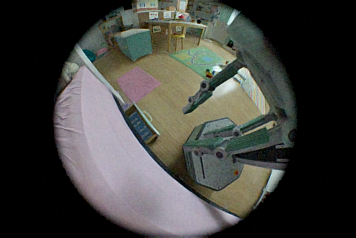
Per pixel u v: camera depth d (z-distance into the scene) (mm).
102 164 78
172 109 708
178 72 892
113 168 94
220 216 134
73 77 107
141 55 937
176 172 526
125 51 860
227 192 449
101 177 61
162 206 94
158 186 158
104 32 788
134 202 65
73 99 88
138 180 125
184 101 748
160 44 1233
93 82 201
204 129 400
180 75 874
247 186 452
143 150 311
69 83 103
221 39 1724
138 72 842
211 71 983
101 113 176
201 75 913
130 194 75
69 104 80
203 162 340
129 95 716
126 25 1017
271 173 430
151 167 234
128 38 558
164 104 718
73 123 71
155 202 95
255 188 418
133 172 135
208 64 1053
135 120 604
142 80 798
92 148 80
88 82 158
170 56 1028
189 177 516
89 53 803
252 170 529
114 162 108
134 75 823
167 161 553
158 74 852
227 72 55
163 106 710
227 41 1592
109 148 124
